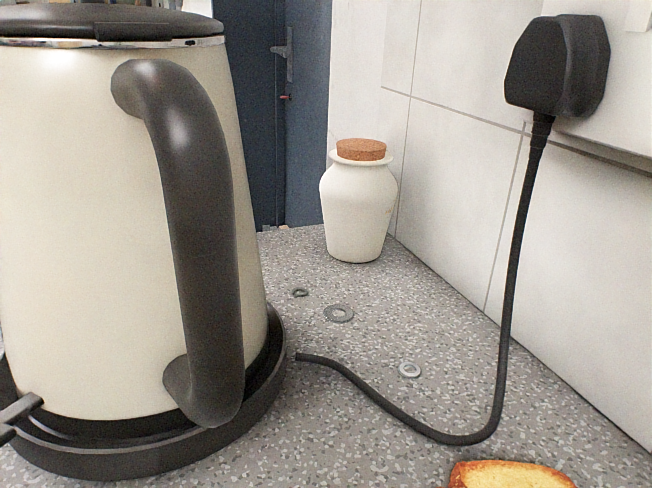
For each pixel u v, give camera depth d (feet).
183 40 0.681
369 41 1.759
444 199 1.415
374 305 1.343
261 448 0.899
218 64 0.762
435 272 1.512
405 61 1.510
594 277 0.972
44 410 0.827
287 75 4.762
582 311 1.011
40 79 0.623
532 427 0.966
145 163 0.688
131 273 0.729
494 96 1.167
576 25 0.765
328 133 2.240
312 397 1.020
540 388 1.068
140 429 0.829
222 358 0.601
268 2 4.562
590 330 0.999
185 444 0.831
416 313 1.315
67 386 0.788
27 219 0.695
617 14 0.752
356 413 0.984
